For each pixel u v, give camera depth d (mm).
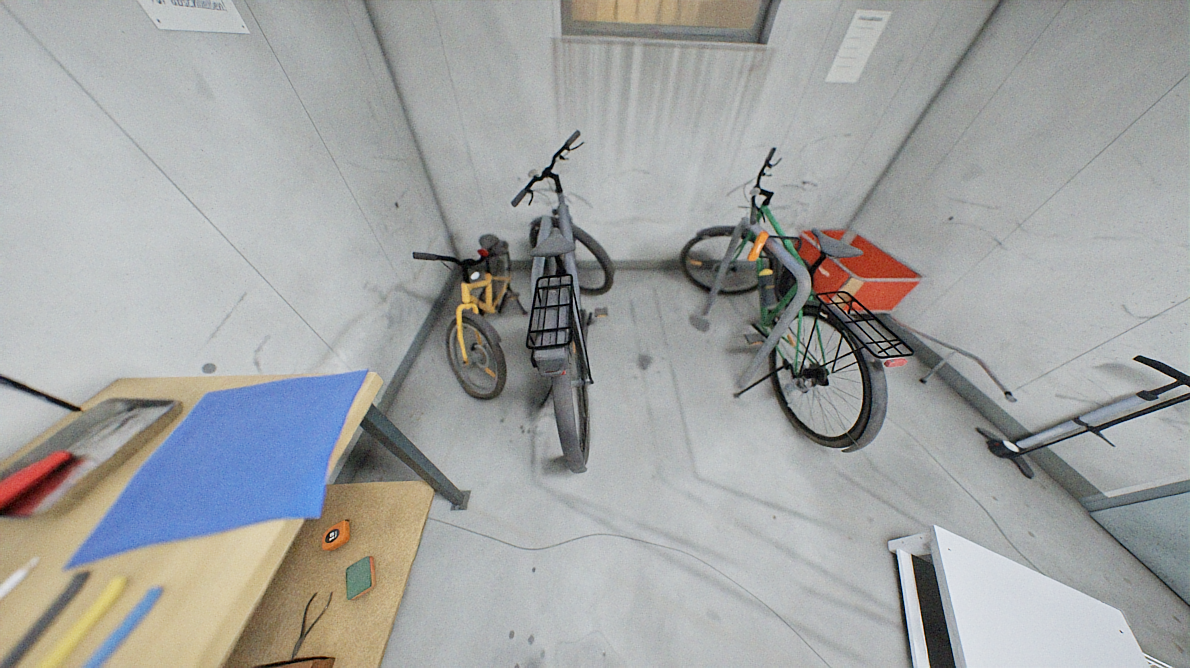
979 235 1686
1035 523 1294
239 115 912
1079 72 1341
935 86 1843
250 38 947
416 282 1885
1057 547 1232
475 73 1686
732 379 1818
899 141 2057
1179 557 1121
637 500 1311
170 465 527
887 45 1694
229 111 886
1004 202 1585
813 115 1920
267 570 449
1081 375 1350
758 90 1811
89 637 378
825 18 1601
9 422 537
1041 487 1406
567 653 973
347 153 1338
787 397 1735
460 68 1667
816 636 1019
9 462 526
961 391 1778
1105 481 1293
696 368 1873
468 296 1430
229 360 875
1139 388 1211
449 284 2361
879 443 1543
